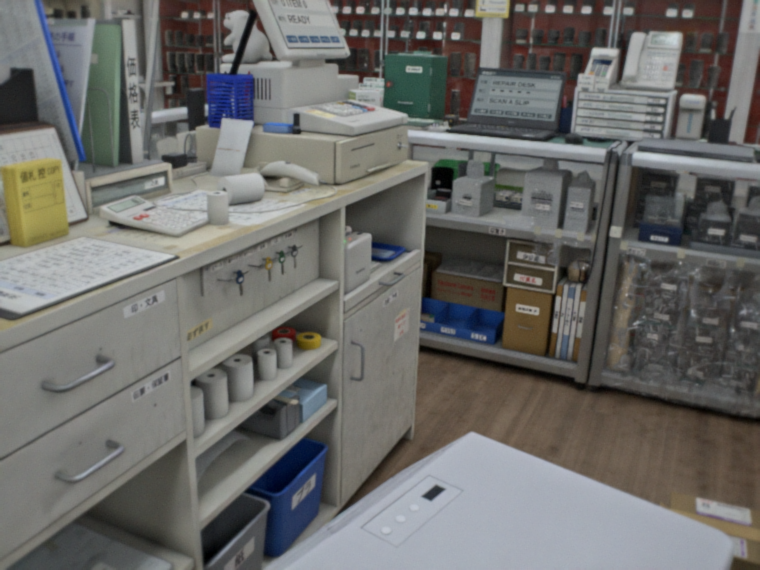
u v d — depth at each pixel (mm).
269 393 1492
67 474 999
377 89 3271
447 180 3119
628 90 2711
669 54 2698
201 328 1331
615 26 4624
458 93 4863
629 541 883
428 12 4748
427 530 894
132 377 1092
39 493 957
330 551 851
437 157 4946
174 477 1291
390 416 2161
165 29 5775
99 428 1043
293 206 1521
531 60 4581
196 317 1312
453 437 2407
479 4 4527
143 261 1124
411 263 2108
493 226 2717
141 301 1082
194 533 1315
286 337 1721
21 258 1118
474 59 4757
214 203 1342
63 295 972
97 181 1402
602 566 840
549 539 884
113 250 1173
